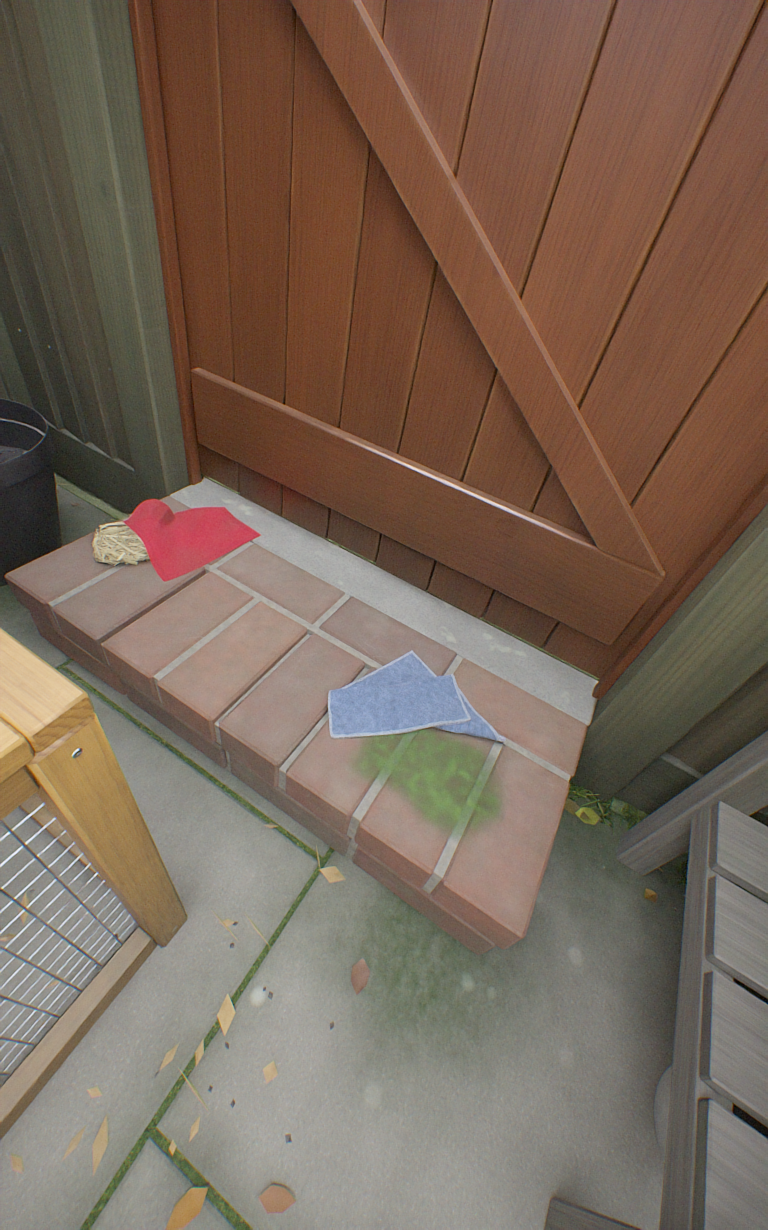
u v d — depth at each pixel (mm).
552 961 639
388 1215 465
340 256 624
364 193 572
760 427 499
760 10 370
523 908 532
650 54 403
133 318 761
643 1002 623
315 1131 496
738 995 437
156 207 692
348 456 765
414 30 470
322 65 523
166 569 811
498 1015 588
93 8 543
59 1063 489
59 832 614
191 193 682
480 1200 481
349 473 783
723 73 389
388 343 654
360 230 596
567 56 428
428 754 648
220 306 761
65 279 820
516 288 543
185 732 736
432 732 675
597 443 588
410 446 723
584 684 789
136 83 610
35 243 823
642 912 701
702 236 446
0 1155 453
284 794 666
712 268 454
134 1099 491
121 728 771
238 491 986
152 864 438
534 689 763
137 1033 526
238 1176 467
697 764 706
